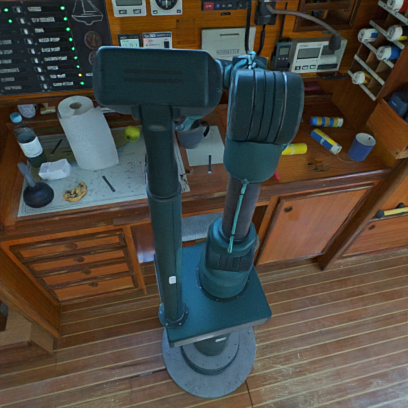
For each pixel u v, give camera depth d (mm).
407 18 967
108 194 1117
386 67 1122
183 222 1470
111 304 1697
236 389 1473
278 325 1668
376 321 1706
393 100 1113
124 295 1731
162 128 342
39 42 1040
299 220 1405
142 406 1413
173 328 864
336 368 1550
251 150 481
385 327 1688
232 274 842
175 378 1448
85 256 1244
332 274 1872
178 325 869
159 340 1593
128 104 308
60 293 1449
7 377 1459
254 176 524
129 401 1423
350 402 1461
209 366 1403
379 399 1474
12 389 1431
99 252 1231
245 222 664
